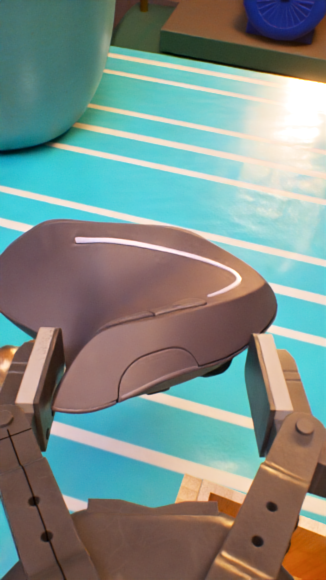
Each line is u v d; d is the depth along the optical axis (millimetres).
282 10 1059
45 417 148
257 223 506
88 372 152
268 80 690
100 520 110
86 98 546
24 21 415
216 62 1208
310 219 513
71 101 520
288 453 125
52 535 102
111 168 552
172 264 190
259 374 155
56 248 193
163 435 361
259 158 575
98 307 182
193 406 376
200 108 637
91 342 155
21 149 567
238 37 1158
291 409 139
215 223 503
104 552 104
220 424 368
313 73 1141
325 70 1128
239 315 172
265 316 183
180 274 187
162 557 103
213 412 374
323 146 596
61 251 193
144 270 188
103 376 152
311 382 393
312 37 1139
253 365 164
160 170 553
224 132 605
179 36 1168
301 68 1141
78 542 99
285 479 113
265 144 593
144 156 568
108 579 99
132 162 560
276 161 573
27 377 146
